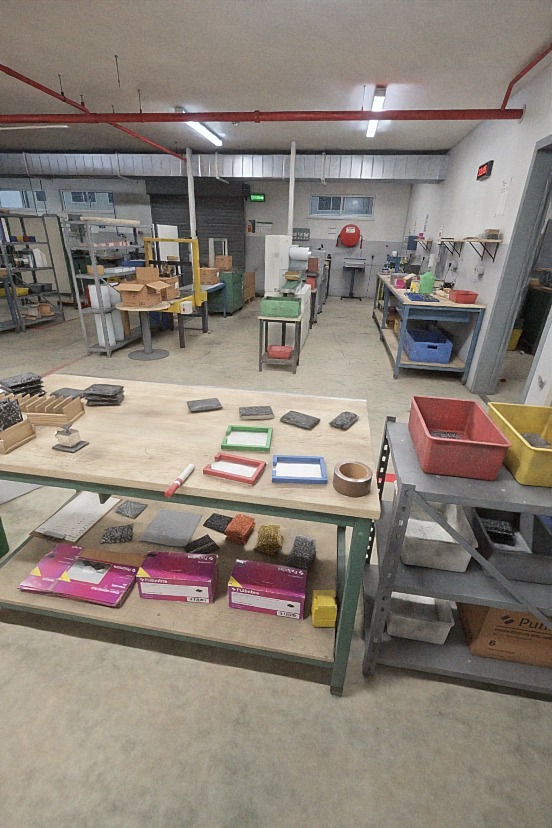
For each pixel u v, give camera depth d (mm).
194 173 6289
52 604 1314
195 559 1374
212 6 2313
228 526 1620
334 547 1598
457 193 5056
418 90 3486
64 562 1444
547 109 2882
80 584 1357
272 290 4630
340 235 9279
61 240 6782
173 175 6352
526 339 5532
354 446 1188
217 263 7043
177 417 1337
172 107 4184
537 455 978
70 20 2520
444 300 3922
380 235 9312
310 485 993
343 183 8986
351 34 2575
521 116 3305
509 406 1233
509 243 3311
